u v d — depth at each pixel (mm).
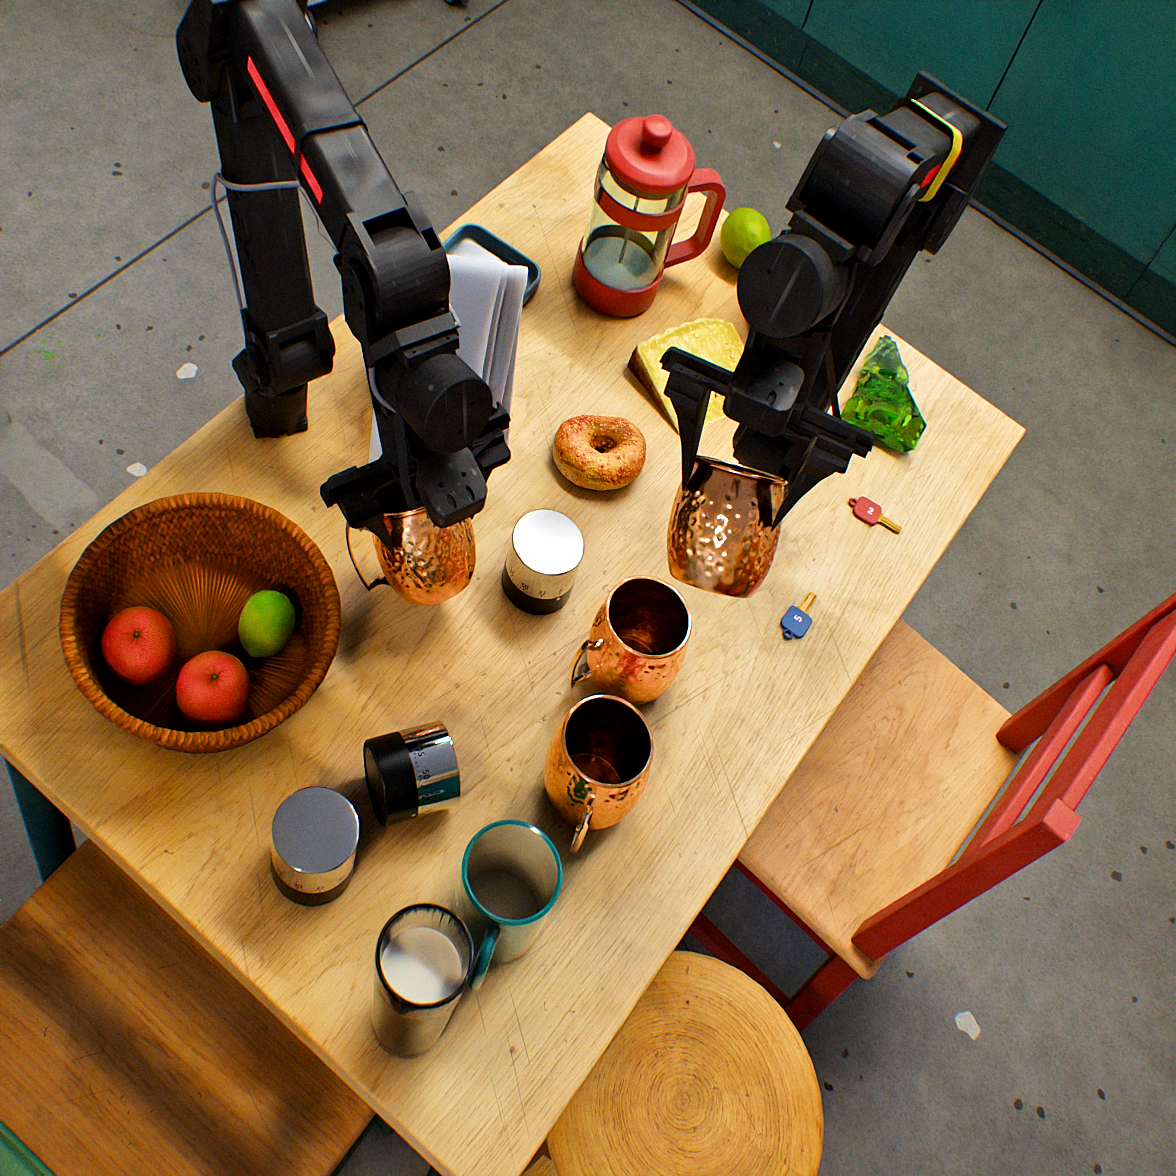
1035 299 2845
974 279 2838
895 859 1599
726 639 1358
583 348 1517
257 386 1285
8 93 2562
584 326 1534
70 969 1355
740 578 1091
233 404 1384
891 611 1417
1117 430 2695
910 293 2778
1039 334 2792
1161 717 2357
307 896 1122
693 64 3016
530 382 1477
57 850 1471
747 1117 1418
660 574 1382
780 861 1569
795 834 1590
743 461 1354
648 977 1166
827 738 1665
